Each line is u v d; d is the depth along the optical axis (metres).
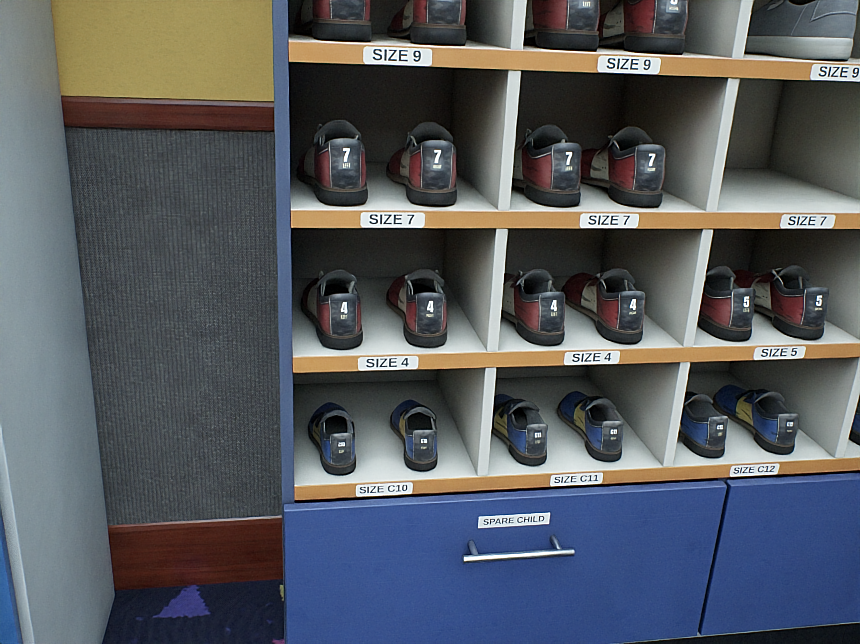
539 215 1.096
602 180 1.223
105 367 1.455
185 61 1.298
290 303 1.084
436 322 1.144
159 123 1.319
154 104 1.307
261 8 1.289
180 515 1.585
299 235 1.399
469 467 1.251
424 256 1.450
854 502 1.344
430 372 1.533
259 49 1.310
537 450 1.250
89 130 1.311
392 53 0.991
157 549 1.596
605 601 1.331
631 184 1.132
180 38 1.285
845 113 1.289
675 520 1.296
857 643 1.563
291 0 1.266
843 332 1.294
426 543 1.233
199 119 1.326
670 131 1.234
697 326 1.289
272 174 1.383
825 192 1.304
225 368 1.493
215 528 1.600
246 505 1.601
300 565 1.210
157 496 1.562
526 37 1.128
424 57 0.999
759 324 1.311
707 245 1.155
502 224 1.092
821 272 1.353
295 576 1.216
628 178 1.134
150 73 1.296
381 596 1.254
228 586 1.638
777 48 1.170
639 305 1.189
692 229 1.174
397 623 1.278
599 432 1.275
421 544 1.232
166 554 1.603
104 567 1.509
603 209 1.119
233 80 1.320
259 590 1.631
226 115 1.331
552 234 1.475
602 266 1.504
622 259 1.416
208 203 1.383
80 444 1.348
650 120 1.300
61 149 1.263
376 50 0.987
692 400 1.399
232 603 1.593
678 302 1.219
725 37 1.078
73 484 1.298
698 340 1.234
